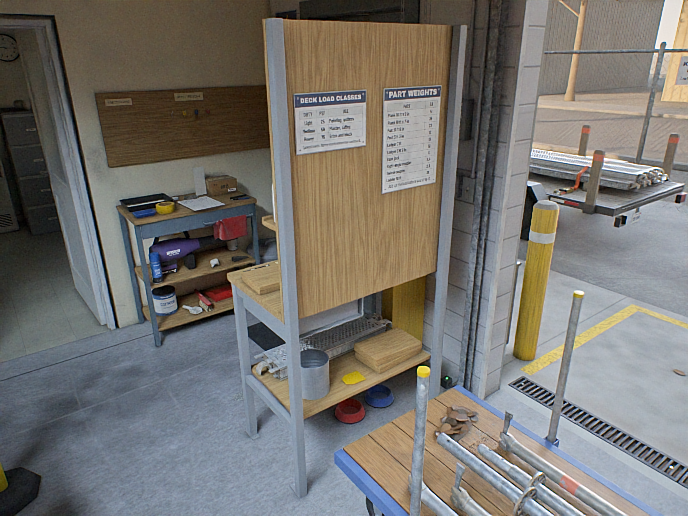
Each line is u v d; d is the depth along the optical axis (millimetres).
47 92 3054
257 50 3600
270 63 1529
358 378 2341
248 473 2335
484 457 2011
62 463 2406
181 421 2675
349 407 2753
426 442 2093
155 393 2901
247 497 2207
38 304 3970
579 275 4375
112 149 3211
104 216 3320
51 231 5626
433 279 2847
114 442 2534
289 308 1836
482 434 2133
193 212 3221
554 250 4939
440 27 1914
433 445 2076
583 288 4132
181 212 3175
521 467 1960
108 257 3415
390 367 2415
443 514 1704
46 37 2869
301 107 1655
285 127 1601
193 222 3250
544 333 3474
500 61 2131
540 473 1778
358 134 1830
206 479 2304
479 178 2298
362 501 2180
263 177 3940
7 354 3299
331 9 2996
